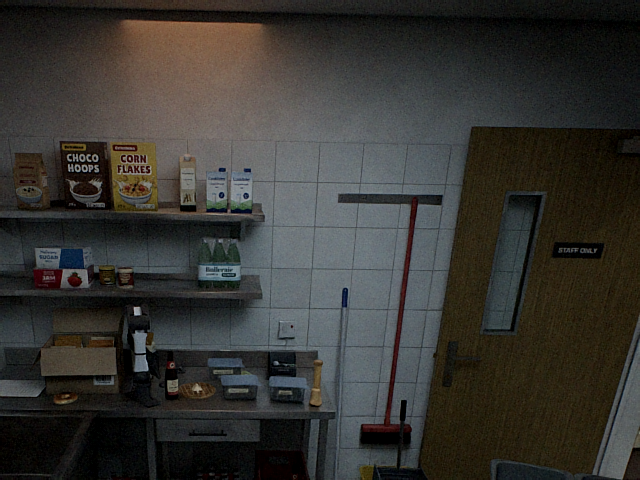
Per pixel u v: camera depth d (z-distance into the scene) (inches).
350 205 107.63
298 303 114.83
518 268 112.94
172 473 129.70
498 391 115.87
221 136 102.68
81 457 87.65
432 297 114.89
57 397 99.58
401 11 93.00
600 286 107.33
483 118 102.39
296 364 119.32
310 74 99.12
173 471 129.50
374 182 106.11
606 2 85.90
